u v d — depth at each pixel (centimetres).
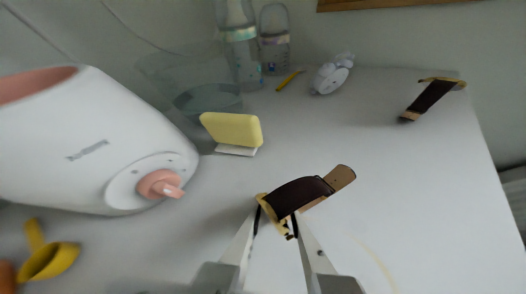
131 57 24.9
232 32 23.5
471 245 11.7
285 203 9.6
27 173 8.5
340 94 28.4
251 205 15.8
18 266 14.0
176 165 14.9
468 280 10.5
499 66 28.8
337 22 33.4
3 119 7.0
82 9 19.1
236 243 7.6
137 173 12.1
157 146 13.1
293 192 9.6
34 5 16.5
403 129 20.7
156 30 26.2
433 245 12.0
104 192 10.9
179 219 15.6
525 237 55.7
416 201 14.3
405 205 14.2
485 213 13.1
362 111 24.3
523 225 51.9
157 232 15.0
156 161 13.0
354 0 28.8
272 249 13.0
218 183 18.1
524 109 32.3
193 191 17.7
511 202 46.0
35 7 16.5
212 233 14.4
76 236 15.6
